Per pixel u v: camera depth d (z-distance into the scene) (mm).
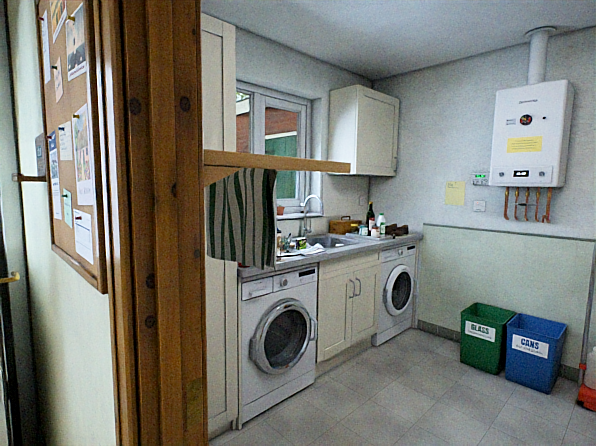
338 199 3156
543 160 2173
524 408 2066
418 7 1977
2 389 1080
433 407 2062
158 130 471
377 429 1868
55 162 805
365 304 2617
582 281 2293
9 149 1503
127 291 481
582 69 2224
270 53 2466
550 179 2147
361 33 2326
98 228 544
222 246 963
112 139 463
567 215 2332
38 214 1185
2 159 1490
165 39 466
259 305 1878
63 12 636
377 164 3029
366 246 2468
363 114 2816
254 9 2029
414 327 3225
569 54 2266
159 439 527
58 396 1135
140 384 499
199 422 574
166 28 466
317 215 2932
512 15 2052
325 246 2897
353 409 2032
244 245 869
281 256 2029
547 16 2058
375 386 2269
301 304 2057
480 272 2759
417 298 3182
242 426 1875
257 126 2591
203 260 561
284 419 1936
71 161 678
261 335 1852
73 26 586
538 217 2453
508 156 2312
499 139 2345
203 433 593
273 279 1930
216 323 1689
